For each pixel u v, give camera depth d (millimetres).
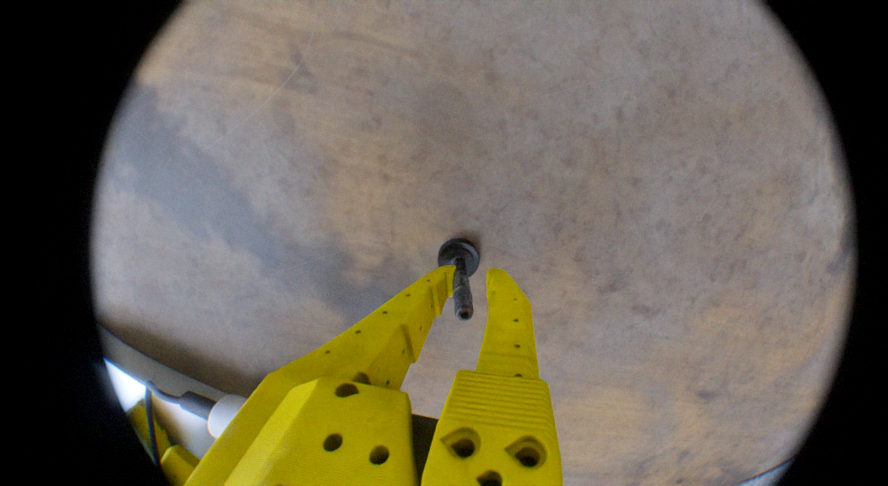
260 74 110
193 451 149
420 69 114
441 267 122
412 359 101
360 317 148
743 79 123
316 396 57
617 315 159
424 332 107
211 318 142
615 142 129
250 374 154
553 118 124
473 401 57
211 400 73
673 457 207
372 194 129
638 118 126
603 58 117
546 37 114
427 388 165
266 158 120
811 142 135
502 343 85
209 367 151
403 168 126
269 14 103
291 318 145
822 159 138
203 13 99
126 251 127
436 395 167
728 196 141
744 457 221
